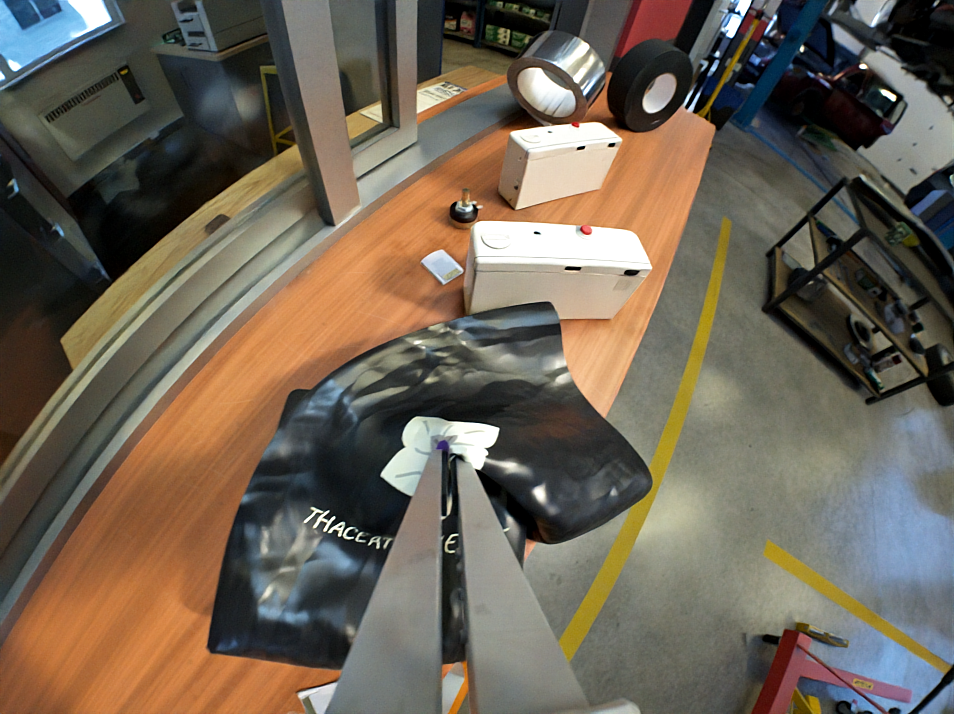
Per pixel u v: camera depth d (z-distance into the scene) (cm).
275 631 11.6
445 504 10.4
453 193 30.4
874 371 153.2
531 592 5.7
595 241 20.4
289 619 12.1
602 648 94.4
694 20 121.7
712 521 117.1
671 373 145.0
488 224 19.9
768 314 172.6
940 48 75.3
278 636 11.6
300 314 23.3
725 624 98.5
